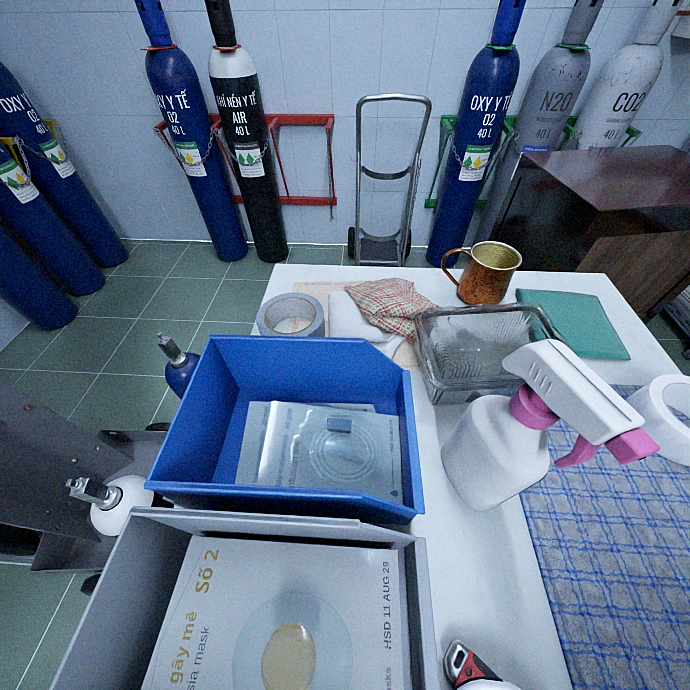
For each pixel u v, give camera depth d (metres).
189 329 1.759
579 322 0.520
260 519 0.236
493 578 0.310
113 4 1.402
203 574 0.273
